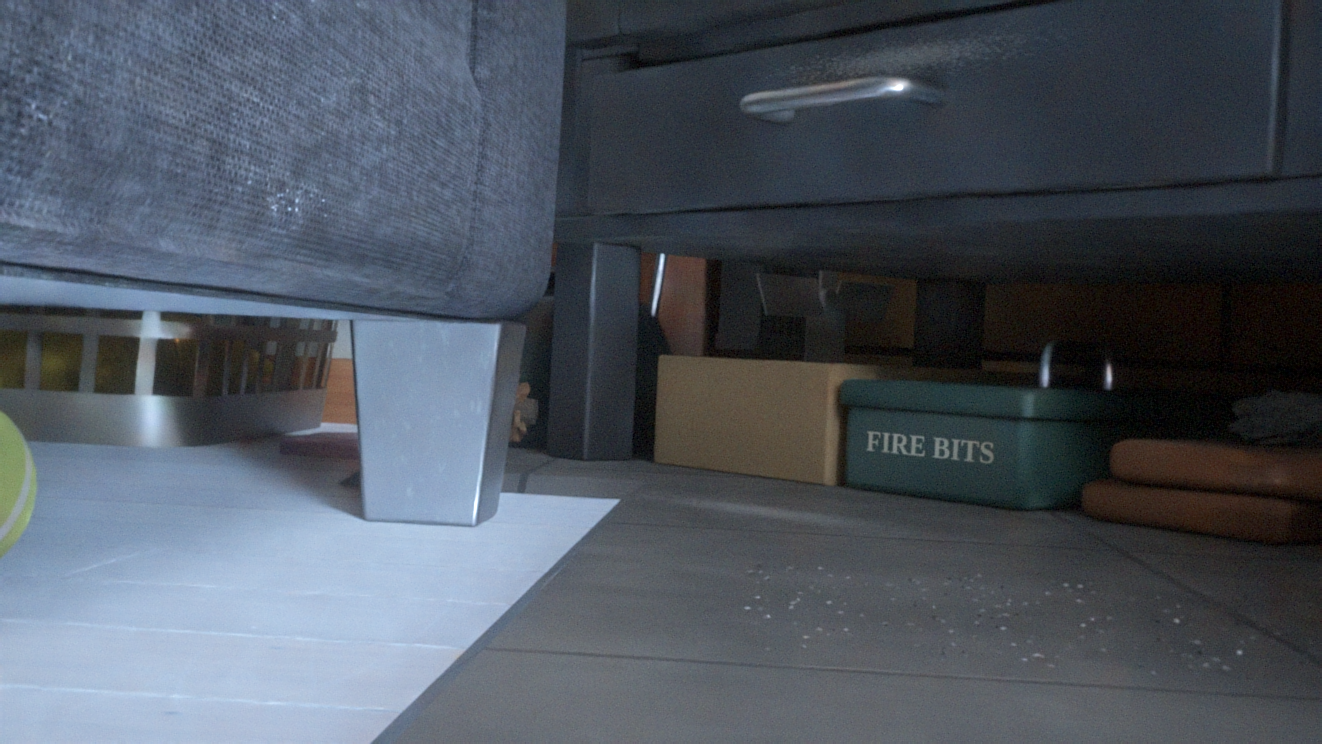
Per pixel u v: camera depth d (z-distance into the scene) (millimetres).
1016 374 1075
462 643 459
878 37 829
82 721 348
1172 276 1136
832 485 958
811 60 866
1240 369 1428
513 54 652
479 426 738
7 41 239
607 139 1000
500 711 330
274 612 495
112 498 797
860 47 839
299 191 388
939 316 1325
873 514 792
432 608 516
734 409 1016
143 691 380
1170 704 369
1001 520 792
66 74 260
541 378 1150
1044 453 854
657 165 962
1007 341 1434
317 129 398
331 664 421
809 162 865
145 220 311
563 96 1057
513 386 790
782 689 365
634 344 1083
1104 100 724
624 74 989
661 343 1207
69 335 1179
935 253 1017
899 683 378
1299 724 354
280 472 991
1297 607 538
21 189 259
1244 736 340
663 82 960
